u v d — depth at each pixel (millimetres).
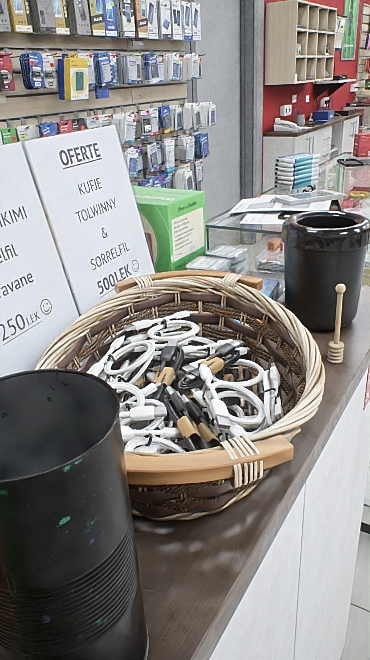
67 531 258
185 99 3214
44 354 587
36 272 662
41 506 245
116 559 293
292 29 3903
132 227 851
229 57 3816
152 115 2800
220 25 3627
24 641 286
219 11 3582
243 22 3834
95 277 764
